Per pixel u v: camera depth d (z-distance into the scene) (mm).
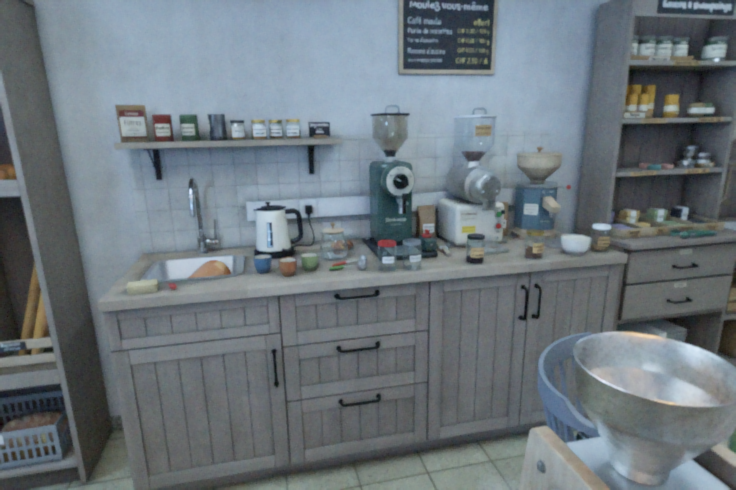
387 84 2215
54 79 1908
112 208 2078
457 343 1956
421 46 2193
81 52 1906
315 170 2238
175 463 1800
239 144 1934
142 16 1923
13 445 1929
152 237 2145
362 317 1826
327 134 2110
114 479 1995
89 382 2073
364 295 1759
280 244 2031
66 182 2011
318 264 1932
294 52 2087
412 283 1833
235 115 2097
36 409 2168
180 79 2011
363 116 2227
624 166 2587
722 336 2771
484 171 2087
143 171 2067
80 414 1956
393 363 1910
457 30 2213
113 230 2101
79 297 2034
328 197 2263
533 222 2273
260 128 1967
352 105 2203
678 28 2451
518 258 1966
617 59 2239
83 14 1876
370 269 1850
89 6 1874
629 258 2290
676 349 481
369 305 1820
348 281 1737
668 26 2435
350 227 2349
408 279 1791
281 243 2034
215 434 1808
